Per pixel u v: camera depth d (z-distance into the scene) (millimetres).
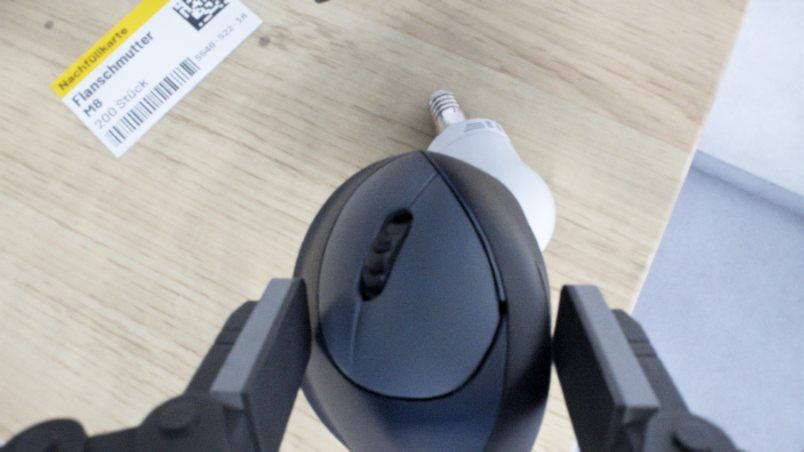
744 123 937
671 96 234
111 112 246
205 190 235
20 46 259
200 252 229
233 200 233
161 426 71
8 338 224
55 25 261
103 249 231
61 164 242
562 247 220
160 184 237
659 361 89
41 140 246
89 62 253
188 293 225
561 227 222
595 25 244
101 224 234
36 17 263
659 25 242
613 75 238
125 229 233
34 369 220
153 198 236
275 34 252
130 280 227
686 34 241
